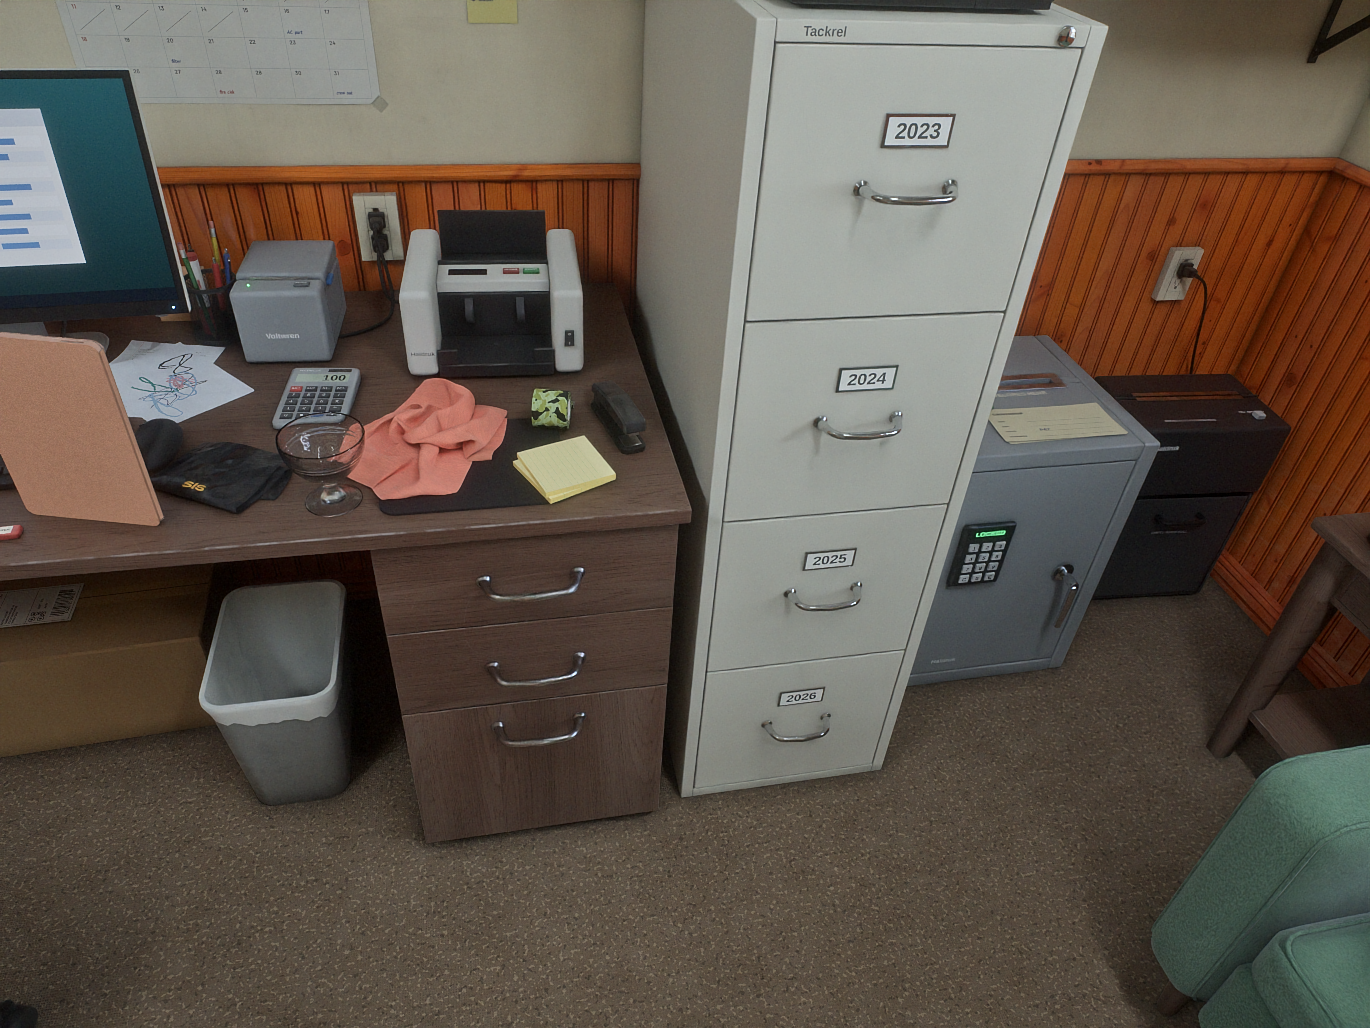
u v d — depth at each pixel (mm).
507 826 1641
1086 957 1567
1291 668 1745
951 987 1515
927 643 1939
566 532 1235
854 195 1088
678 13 1281
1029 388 1840
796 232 1103
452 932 1538
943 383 1285
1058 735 1934
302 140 1529
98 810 1673
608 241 1741
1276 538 2177
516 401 1438
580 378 1502
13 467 1124
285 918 1540
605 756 1575
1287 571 2152
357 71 1483
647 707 1519
